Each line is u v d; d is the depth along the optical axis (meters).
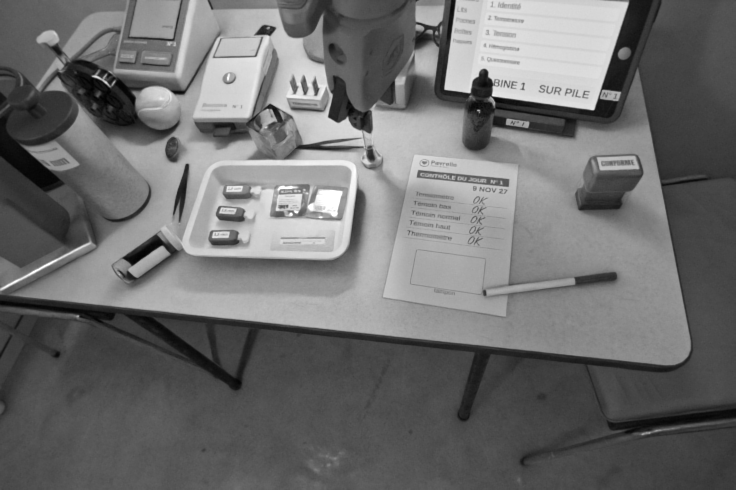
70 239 0.602
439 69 0.630
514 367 1.190
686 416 0.722
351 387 1.214
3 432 1.264
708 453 1.047
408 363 1.228
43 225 0.570
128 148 0.696
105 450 1.207
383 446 1.134
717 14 0.784
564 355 0.472
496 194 0.576
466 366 1.206
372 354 1.251
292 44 0.774
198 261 0.580
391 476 1.099
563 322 0.488
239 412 1.216
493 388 1.171
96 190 0.567
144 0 0.741
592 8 0.536
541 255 0.529
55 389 1.308
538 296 0.505
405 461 1.111
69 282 0.587
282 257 0.532
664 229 0.527
